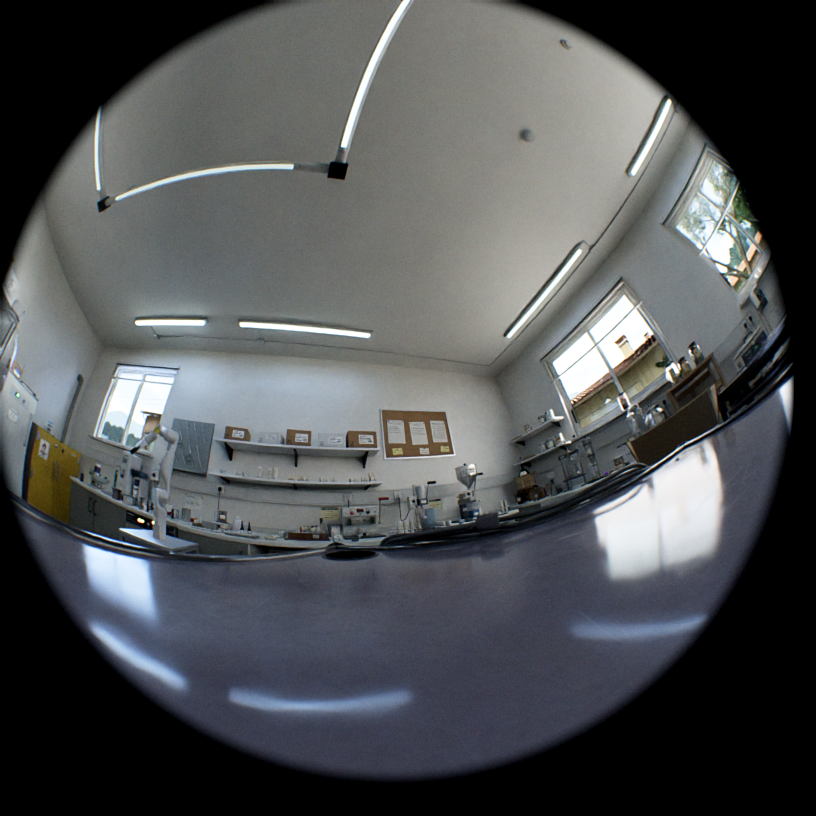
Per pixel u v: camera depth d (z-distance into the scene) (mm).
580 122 546
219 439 1794
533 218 1495
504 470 2880
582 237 1564
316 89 566
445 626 53
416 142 1013
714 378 543
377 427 2706
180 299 1731
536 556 104
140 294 1450
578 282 2088
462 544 216
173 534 945
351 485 2089
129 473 1183
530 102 567
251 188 1108
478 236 1707
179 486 1549
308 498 2008
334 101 679
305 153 992
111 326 1552
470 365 3461
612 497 161
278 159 978
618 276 1587
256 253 1602
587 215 1334
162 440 1717
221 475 1635
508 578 86
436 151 1072
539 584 65
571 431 2317
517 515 225
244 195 1136
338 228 1572
